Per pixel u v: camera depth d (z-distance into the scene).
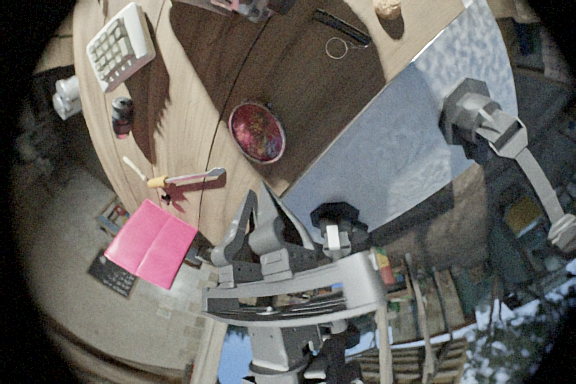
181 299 1.930
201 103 0.193
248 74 0.166
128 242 0.300
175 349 1.256
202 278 2.453
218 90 0.180
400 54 0.126
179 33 0.106
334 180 0.460
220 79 0.168
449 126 0.272
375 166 0.408
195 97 0.184
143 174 0.322
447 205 1.431
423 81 0.223
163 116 0.202
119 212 1.631
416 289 1.957
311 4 0.097
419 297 1.825
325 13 0.098
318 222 0.618
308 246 0.107
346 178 0.450
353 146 0.371
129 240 0.306
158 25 0.086
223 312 0.083
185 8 0.081
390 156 0.378
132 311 1.176
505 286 2.818
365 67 0.149
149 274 0.309
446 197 1.334
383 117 0.305
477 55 0.130
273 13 0.097
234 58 0.147
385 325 1.021
